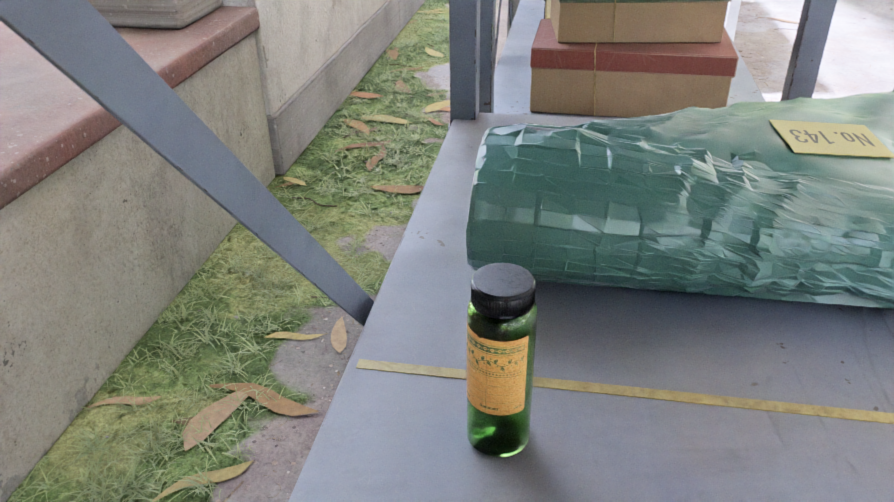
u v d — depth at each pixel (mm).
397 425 403
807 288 460
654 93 968
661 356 450
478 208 459
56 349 1085
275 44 1760
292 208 1724
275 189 1809
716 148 484
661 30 966
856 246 444
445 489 366
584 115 1003
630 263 461
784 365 441
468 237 469
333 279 432
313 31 2008
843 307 490
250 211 309
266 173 1800
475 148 717
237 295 1424
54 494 1022
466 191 640
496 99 1059
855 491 361
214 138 273
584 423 403
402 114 2223
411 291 512
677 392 422
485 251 472
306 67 1977
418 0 3267
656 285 477
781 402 414
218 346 1292
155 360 1262
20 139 1008
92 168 1135
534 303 345
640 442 390
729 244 448
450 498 361
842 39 2829
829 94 2323
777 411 408
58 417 1102
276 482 1035
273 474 1047
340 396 423
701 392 422
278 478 1041
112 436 1113
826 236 445
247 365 1248
